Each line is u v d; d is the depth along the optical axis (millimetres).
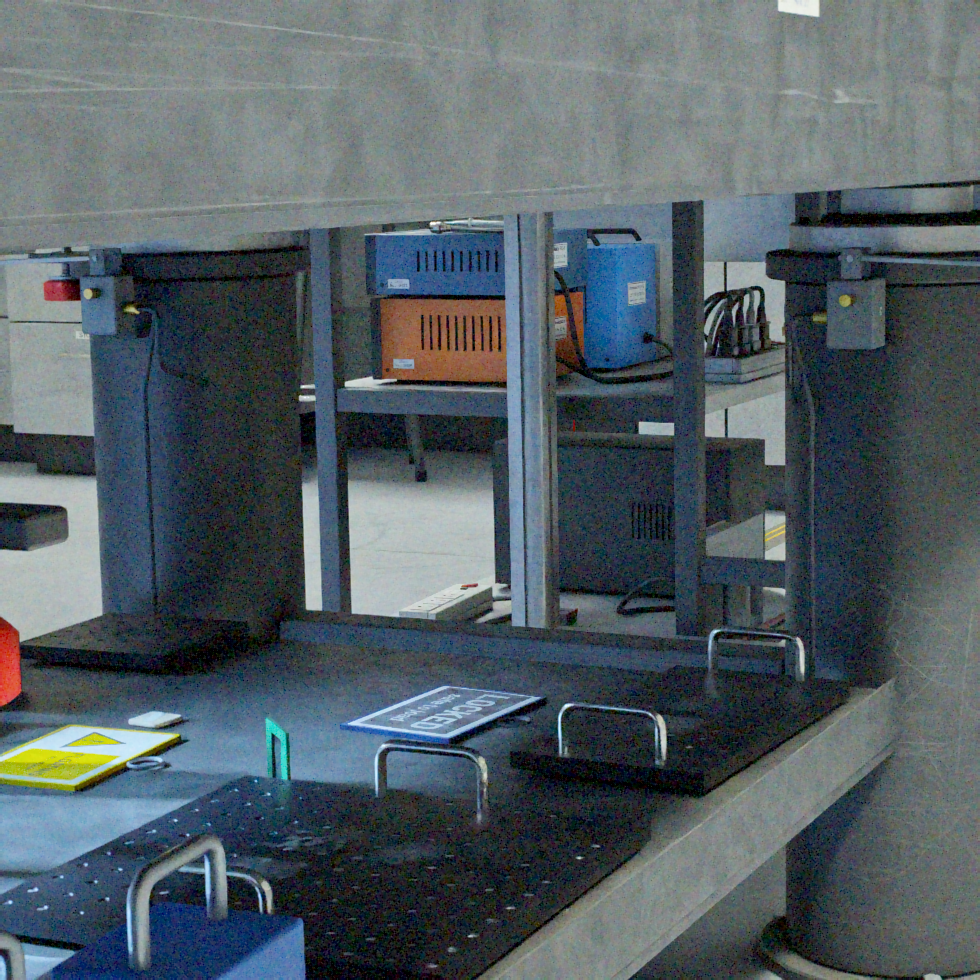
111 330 2100
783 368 2972
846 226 1845
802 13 913
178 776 1644
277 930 1072
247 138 548
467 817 1465
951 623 1867
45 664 2023
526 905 1288
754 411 4420
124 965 1030
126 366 2167
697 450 2678
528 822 1449
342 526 2917
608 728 1685
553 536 2725
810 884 1950
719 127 835
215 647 2045
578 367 2849
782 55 895
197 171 529
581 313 2961
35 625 3534
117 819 1540
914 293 1826
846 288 1786
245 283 2161
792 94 908
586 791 1584
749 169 867
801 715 1719
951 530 1855
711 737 1649
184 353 2150
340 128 587
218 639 2049
